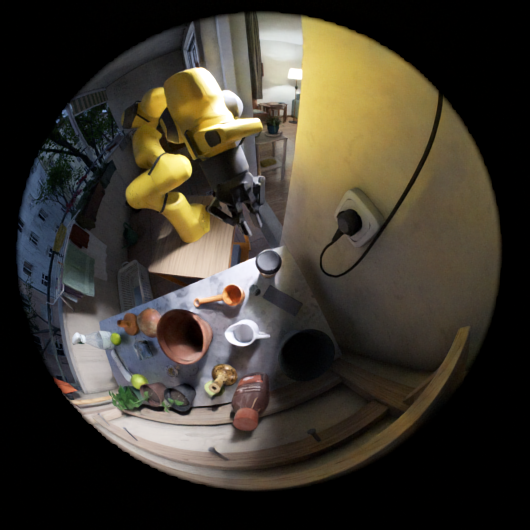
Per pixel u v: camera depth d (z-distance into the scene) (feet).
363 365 0.906
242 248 4.230
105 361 1.640
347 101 0.363
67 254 1.183
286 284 1.476
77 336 0.573
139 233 5.291
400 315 0.577
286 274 1.517
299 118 0.726
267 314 1.368
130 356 1.119
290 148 7.142
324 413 0.556
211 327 1.317
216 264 2.068
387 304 0.685
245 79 1.895
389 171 0.418
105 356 1.750
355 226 0.649
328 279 1.391
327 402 0.675
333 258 1.176
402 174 0.362
